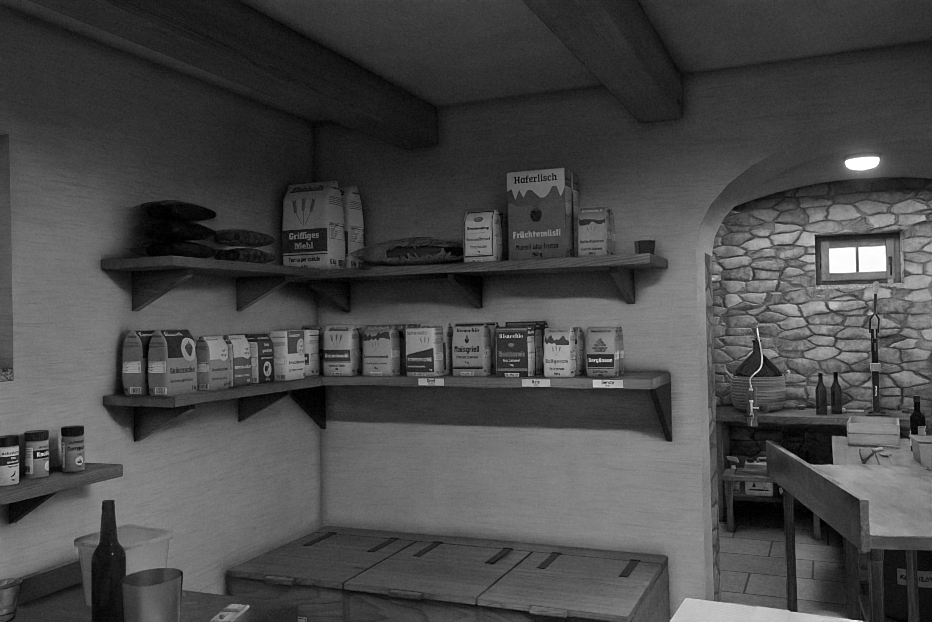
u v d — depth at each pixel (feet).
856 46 8.084
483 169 9.704
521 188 8.692
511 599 7.574
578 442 9.267
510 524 9.571
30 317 6.774
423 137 9.538
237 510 9.053
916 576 11.732
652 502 8.957
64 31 7.156
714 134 8.720
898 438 15.567
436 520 9.926
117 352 7.579
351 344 9.392
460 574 8.342
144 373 7.345
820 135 8.430
